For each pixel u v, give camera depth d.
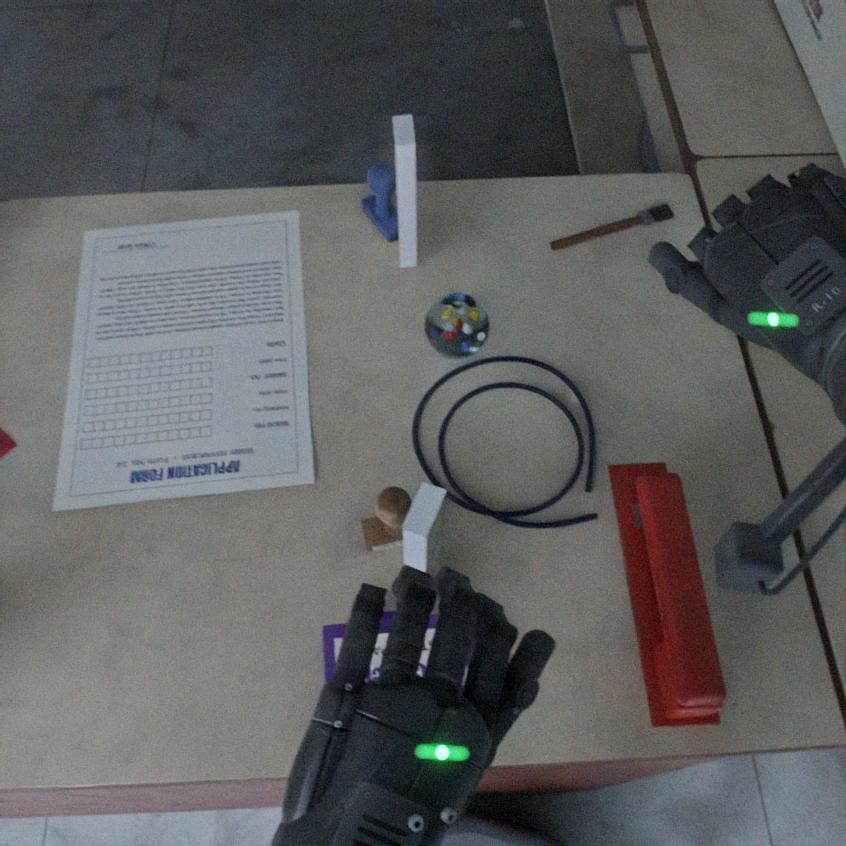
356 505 0.629
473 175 1.986
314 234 0.759
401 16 2.282
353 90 2.134
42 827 1.303
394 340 0.702
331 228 0.763
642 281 0.732
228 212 0.773
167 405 0.671
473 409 0.669
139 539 0.616
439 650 0.349
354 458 0.648
